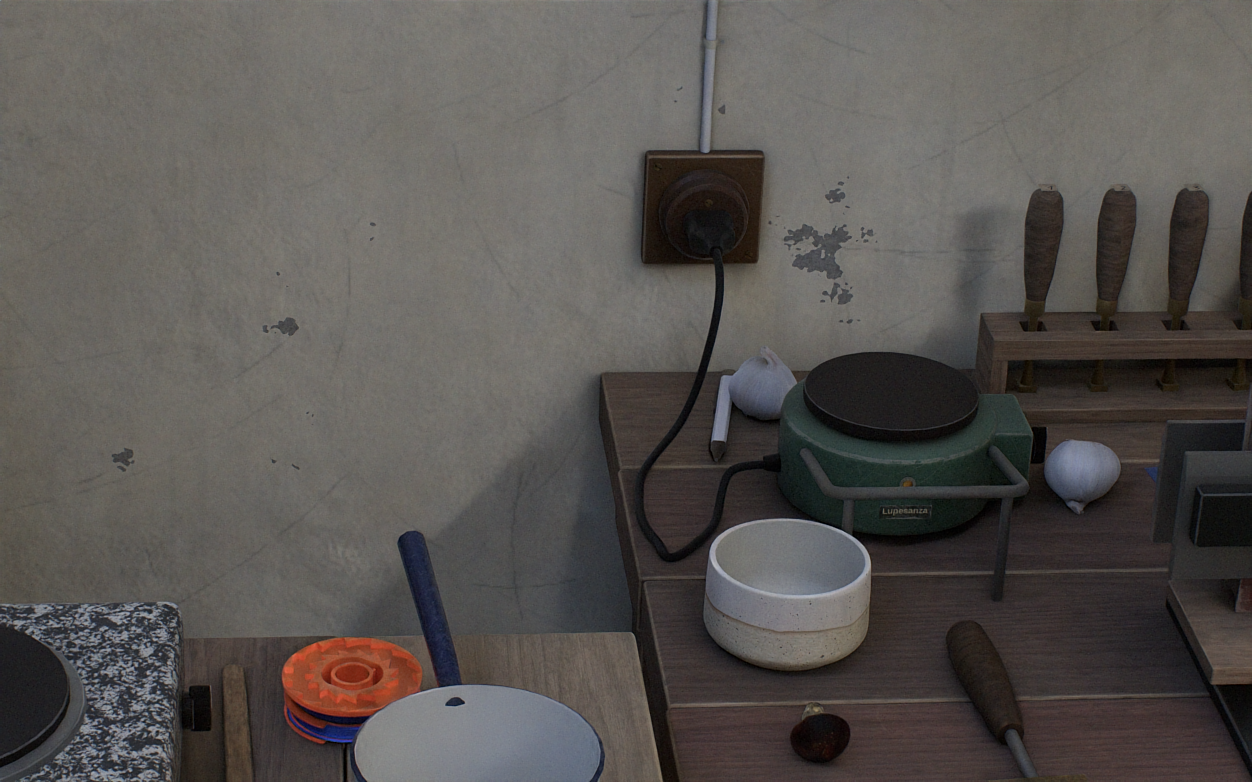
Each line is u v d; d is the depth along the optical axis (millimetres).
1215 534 1754
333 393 2217
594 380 2234
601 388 2216
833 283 2217
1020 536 2023
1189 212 2135
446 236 2169
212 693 1693
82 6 2065
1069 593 1956
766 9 2115
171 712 1541
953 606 1935
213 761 1631
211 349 2192
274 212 2148
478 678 1719
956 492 1902
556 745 1574
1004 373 2164
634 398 2188
